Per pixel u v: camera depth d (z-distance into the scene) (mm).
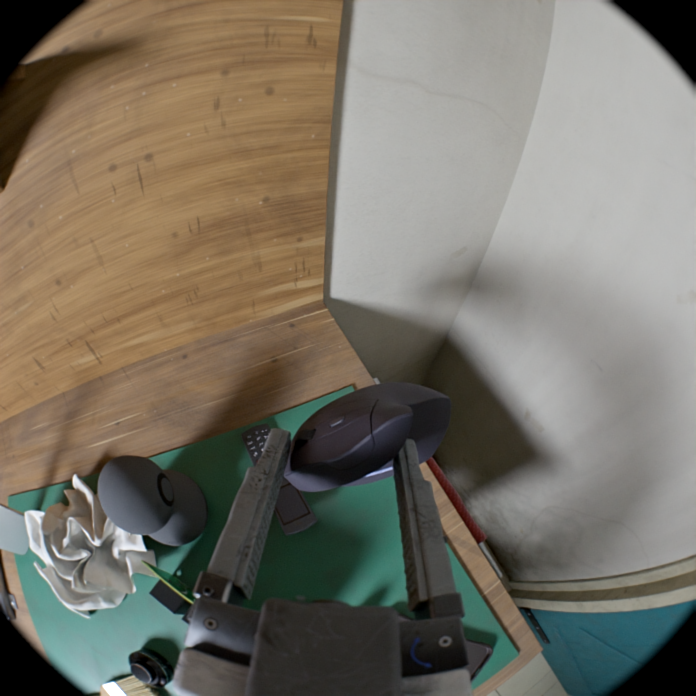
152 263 264
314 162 272
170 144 182
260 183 264
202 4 77
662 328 256
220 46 126
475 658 140
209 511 239
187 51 115
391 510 262
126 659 85
